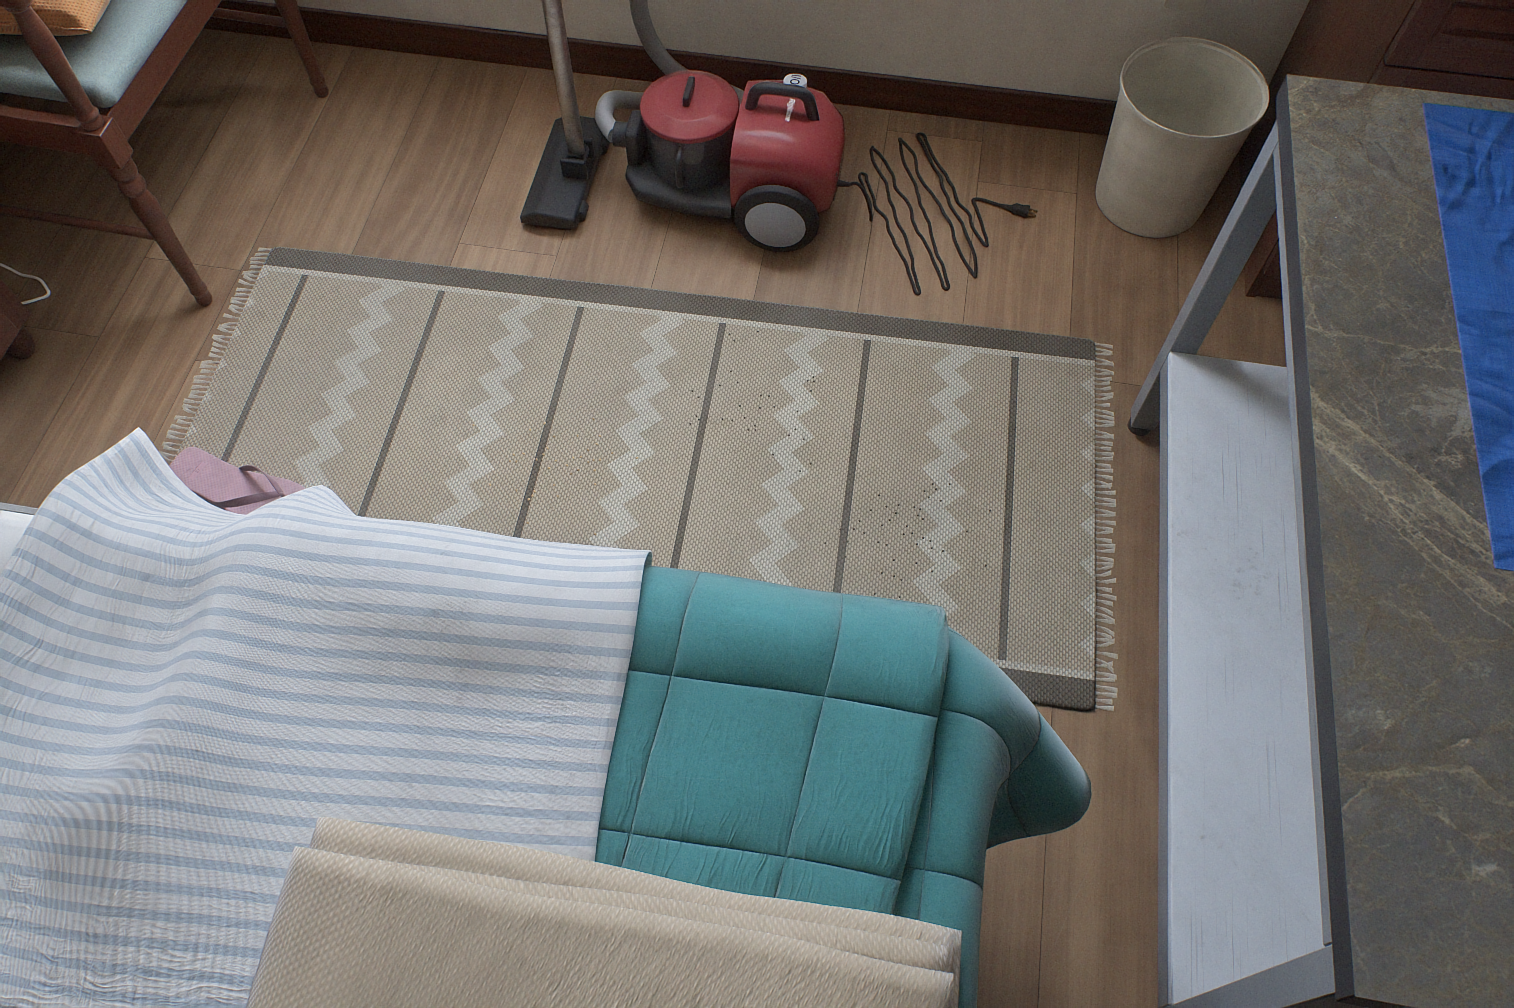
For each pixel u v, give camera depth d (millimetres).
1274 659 1512
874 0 2152
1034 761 1215
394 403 1993
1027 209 2194
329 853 1033
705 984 977
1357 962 886
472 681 1138
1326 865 977
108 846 1045
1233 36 2087
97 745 1119
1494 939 893
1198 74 2097
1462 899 908
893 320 2077
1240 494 1635
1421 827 936
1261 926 1348
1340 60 1809
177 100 2377
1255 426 1691
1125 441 1954
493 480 1916
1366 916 902
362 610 1160
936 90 2287
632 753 1115
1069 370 2020
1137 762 1681
